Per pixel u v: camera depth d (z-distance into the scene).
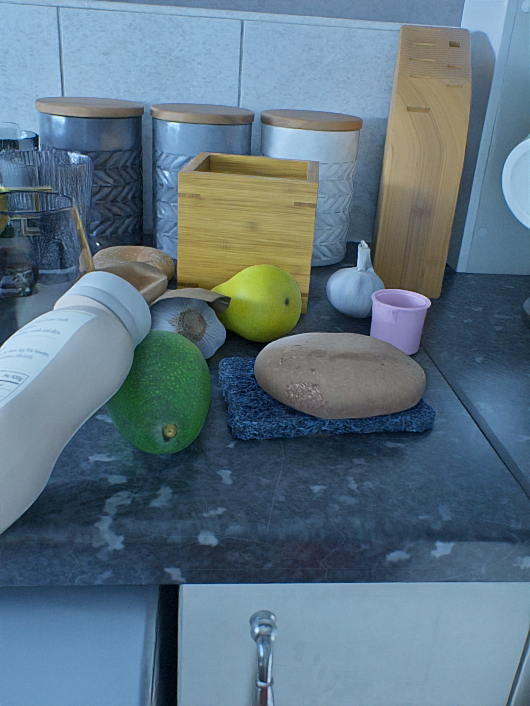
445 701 0.465
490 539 0.381
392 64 0.827
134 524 0.365
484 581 0.394
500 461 0.443
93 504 0.377
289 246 0.628
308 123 0.730
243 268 0.640
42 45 0.789
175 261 0.786
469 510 0.393
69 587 0.407
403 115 0.667
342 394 0.439
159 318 0.514
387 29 0.810
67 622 0.383
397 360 0.477
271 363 0.467
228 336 0.599
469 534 0.380
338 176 0.764
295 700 0.453
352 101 0.841
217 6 0.793
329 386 0.442
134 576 0.372
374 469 0.425
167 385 0.398
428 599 0.423
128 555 0.366
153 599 0.405
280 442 0.447
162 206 0.775
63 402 0.332
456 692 0.462
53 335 0.350
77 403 0.340
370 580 0.387
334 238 0.796
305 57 0.816
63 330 0.351
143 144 0.844
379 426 0.465
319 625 0.426
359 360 0.462
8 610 0.388
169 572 0.373
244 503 0.386
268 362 0.470
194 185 0.612
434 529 0.379
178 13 0.785
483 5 0.755
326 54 0.816
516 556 0.387
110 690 0.346
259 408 0.457
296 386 0.446
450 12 0.815
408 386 0.457
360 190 0.889
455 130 0.661
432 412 0.474
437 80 0.675
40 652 0.364
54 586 0.407
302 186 0.605
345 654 0.438
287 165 0.710
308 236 0.623
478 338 0.632
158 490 0.392
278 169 0.712
